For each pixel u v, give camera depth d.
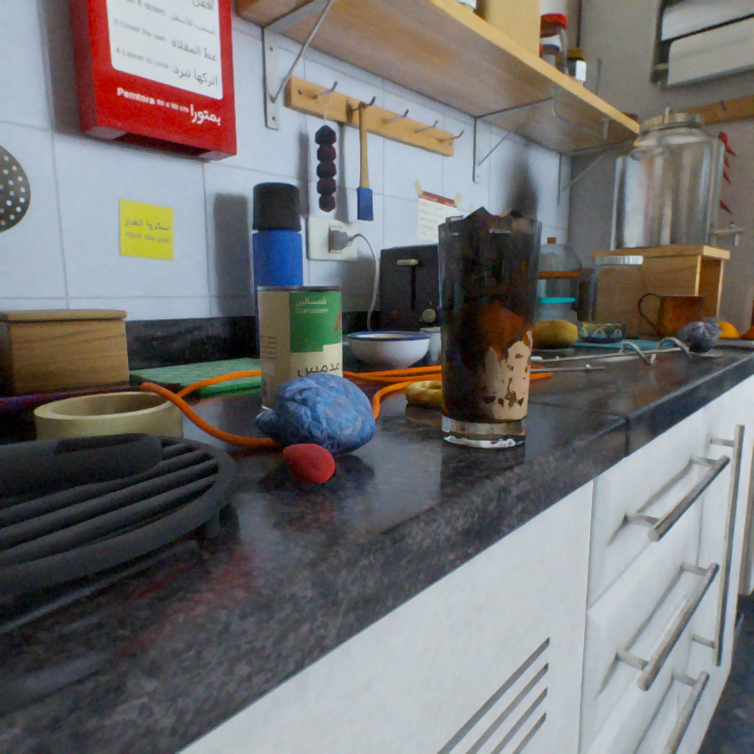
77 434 0.345
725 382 0.740
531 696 0.413
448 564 0.271
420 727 0.303
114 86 0.646
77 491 0.240
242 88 0.842
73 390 0.584
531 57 1.006
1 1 0.613
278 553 0.219
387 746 0.282
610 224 1.657
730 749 1.199
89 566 0.181
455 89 1.121
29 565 0.175
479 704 0.352
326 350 0.461
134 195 0.739
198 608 0.181
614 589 0.552
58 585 0.196
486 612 0.347
